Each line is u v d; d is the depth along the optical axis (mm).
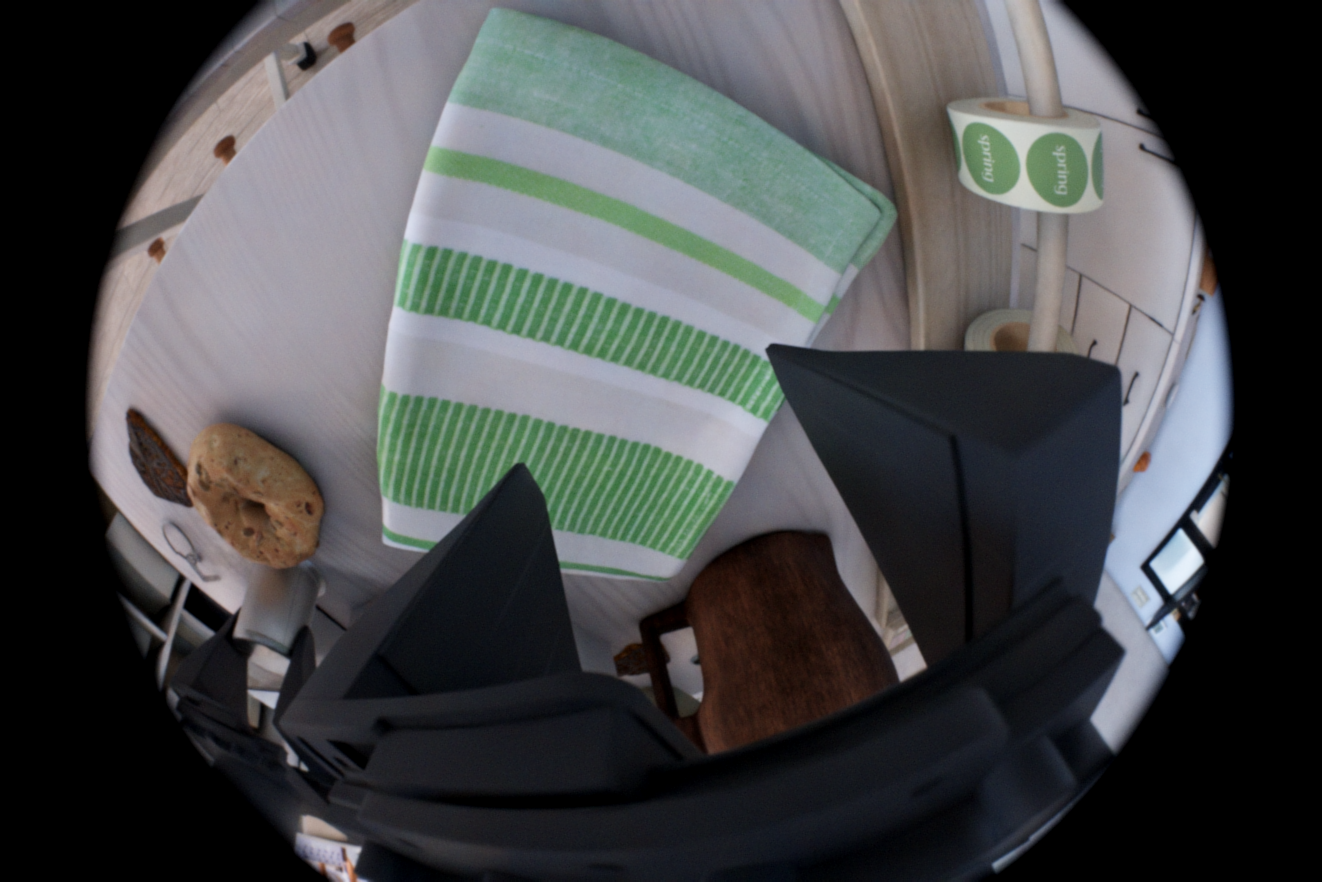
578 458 195
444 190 119
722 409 198
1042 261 130
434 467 174
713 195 143
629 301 159
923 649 65
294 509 154
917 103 132
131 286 495
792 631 218
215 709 88
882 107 137
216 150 130
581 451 194
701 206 145
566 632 91
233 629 143
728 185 141
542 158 124
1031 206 104
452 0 86
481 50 93
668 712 247
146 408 114
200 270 101
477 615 68
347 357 149
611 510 213
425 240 125
